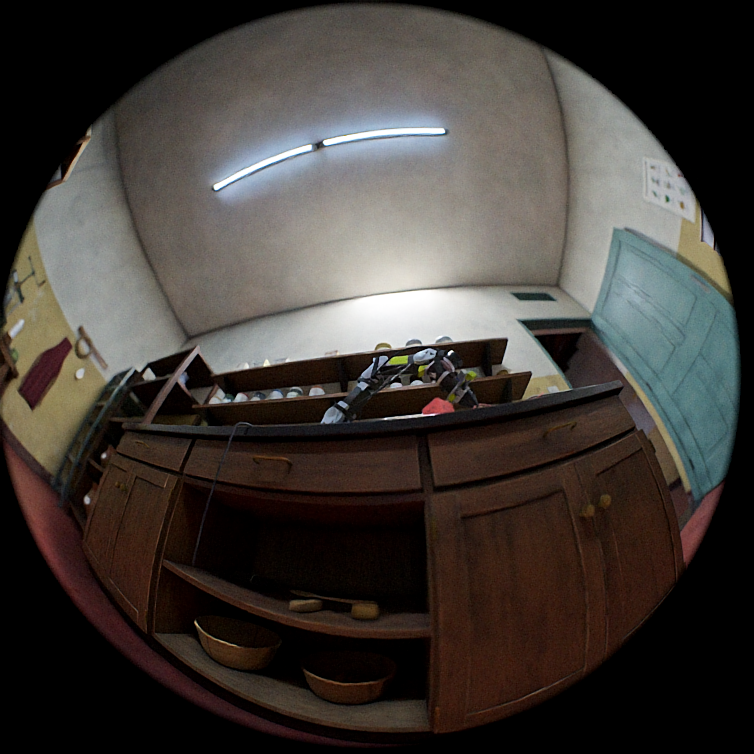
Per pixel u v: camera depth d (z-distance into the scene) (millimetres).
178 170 1135
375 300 2285
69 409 773
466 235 1873
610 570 135
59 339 655
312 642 407
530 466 384
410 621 262
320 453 514
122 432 1089
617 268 973
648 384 833
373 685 141
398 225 1864
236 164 1294
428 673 152
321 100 922
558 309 1707
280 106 912
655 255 498
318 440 545
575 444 378
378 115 1068
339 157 1385
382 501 425
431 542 343
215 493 520
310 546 736
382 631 222
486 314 1784
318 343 1851
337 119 1094
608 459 311
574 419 424
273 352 1888
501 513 336
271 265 2133
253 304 2456
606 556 164
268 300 2431
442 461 448
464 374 709
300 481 465
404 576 605
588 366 2810
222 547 554
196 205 1507
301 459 508
